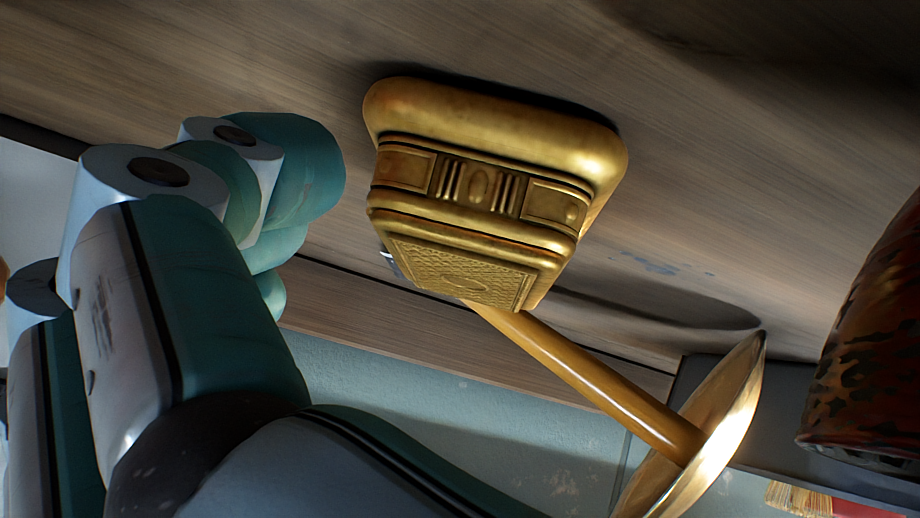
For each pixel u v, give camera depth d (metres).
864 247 0.217
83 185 0.080
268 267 0.150
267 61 0.195
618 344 0.638
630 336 0.562
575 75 0.156
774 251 0.245
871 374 0.070
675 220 0.239
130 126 0.311
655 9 0.125
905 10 0.108
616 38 0.137
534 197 0.173
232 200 0.095
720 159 0.180
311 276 0.597
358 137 0.241
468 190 0.174
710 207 0.218
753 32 0.124
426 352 0.644
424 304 0.643
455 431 0.689
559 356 0.388
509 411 0.717
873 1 0.108
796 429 0.445
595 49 0.143
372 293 0.621
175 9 0.177
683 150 0.181
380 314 0.624
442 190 0.174
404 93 0.170
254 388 0.059
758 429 0.470
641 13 0.127
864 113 0.140
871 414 0.068
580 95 0.165
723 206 0.214
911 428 0.062
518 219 0.173
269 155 0.107
